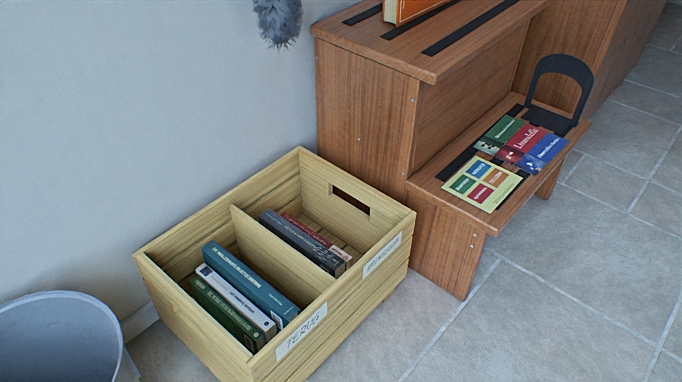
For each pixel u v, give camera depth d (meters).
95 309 0.690
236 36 0.797
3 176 0.617
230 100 0.853
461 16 0.893
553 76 1.215
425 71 0.747
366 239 1.015
